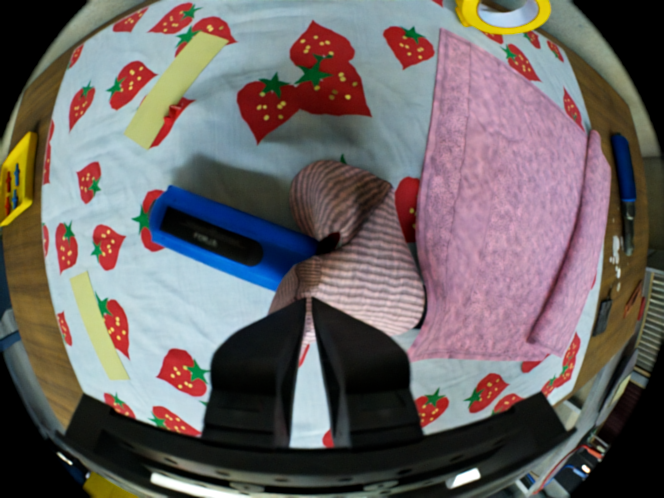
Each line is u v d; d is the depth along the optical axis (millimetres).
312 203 176
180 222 146
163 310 195
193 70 174
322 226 151
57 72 139
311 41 182
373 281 164
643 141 369
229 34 173
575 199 223
